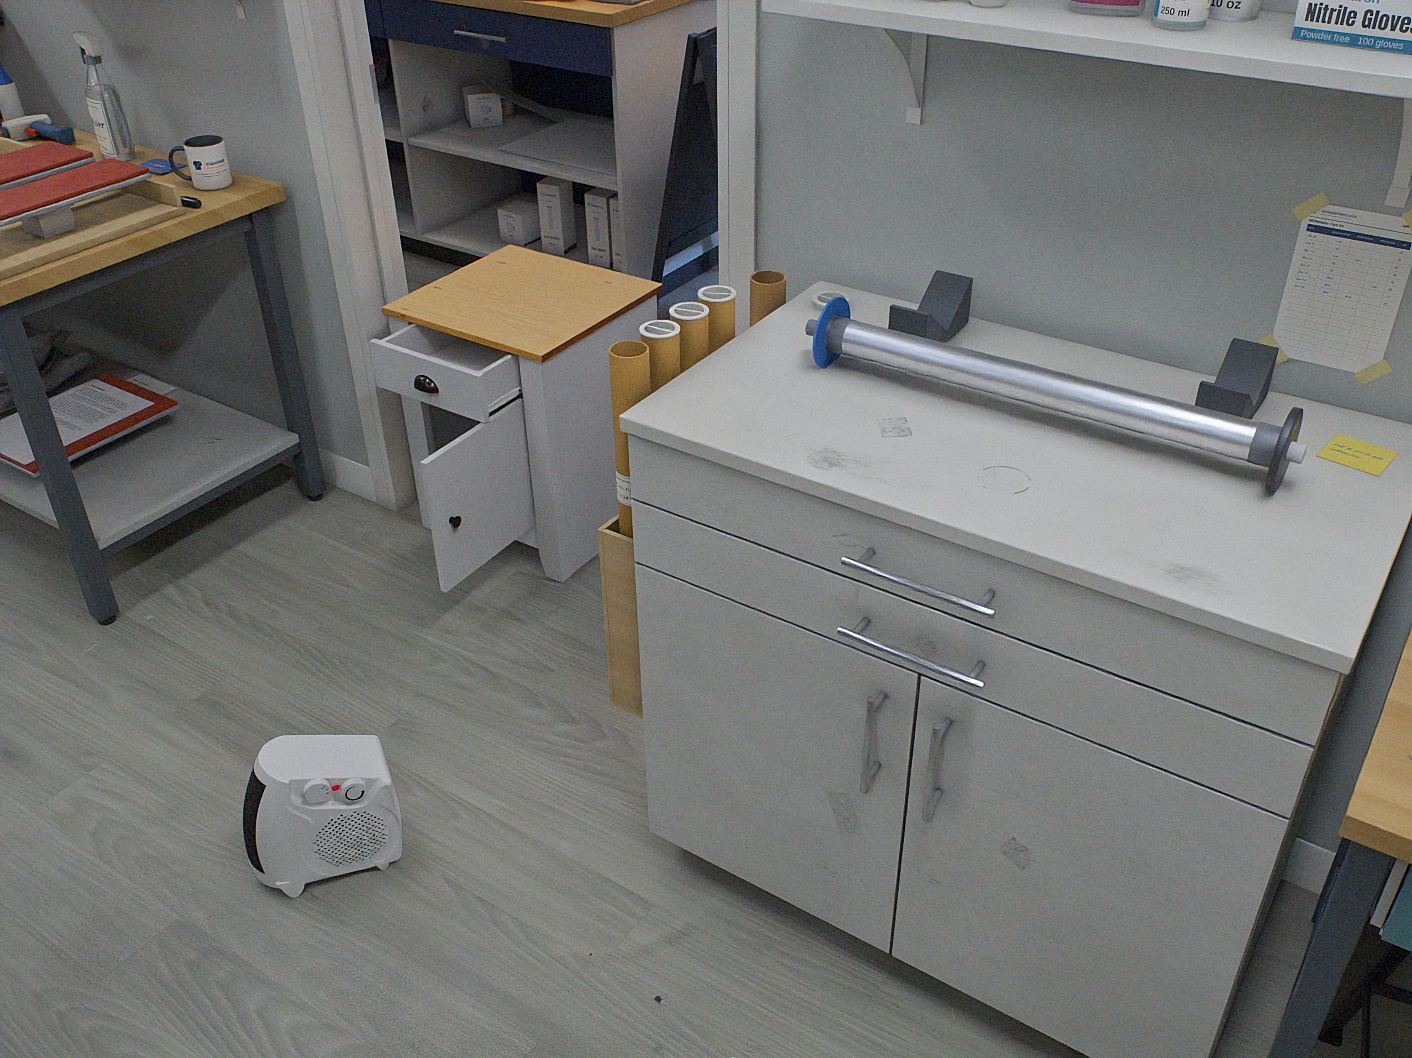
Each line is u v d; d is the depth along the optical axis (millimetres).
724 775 1990
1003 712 1604
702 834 2099
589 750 2452
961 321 1928
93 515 2792
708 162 3880
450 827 2294
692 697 1943
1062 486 1569
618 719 2523
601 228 4103
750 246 2167
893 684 1689
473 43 3858
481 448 2614
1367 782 1328
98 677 2649
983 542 1488
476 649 2709
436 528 2565
